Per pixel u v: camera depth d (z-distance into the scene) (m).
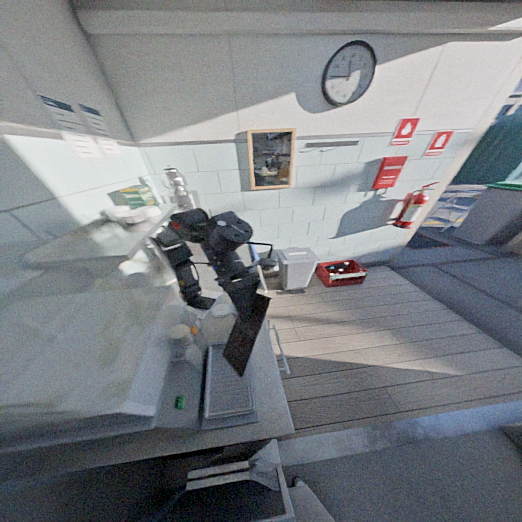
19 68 0.524
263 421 0.457
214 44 0.903
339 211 1.692
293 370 1.269
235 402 0.479
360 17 0.873
